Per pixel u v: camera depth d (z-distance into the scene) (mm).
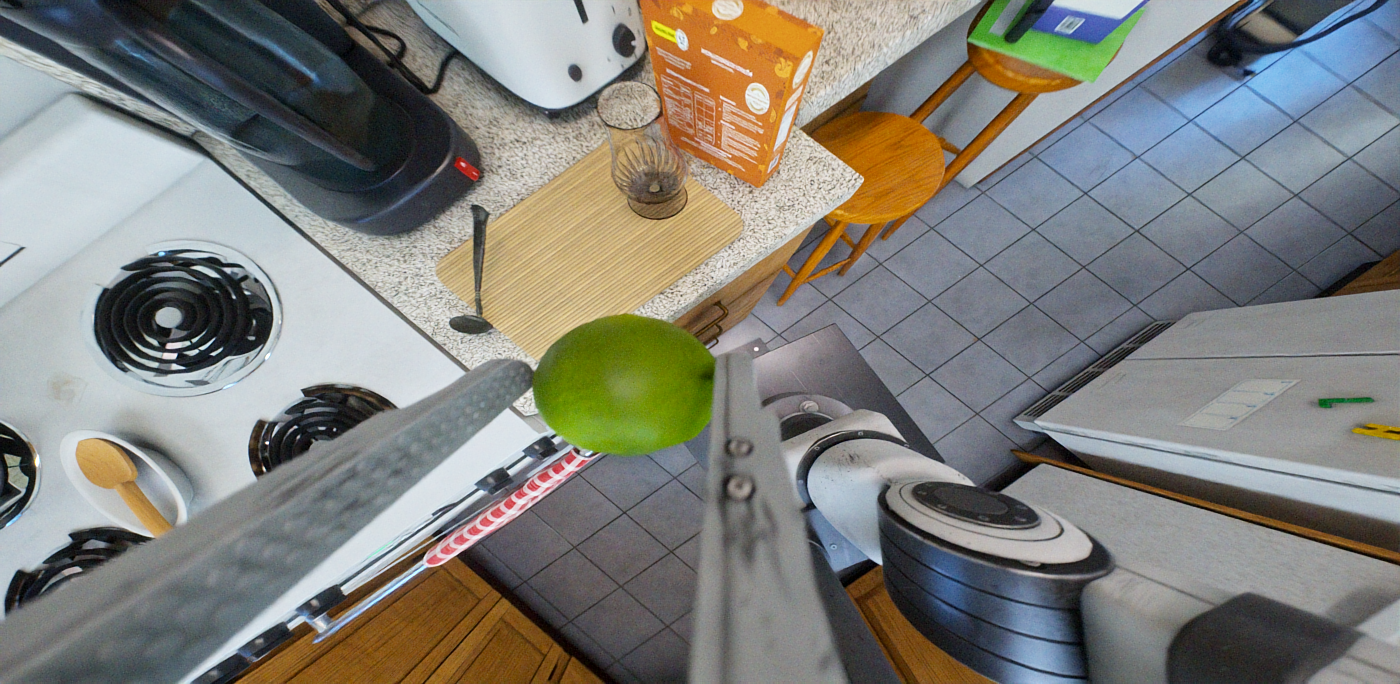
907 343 1202
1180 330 1028
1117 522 792
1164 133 1192
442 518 433
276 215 326
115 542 340
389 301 321
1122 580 100
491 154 320
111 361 328
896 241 1213
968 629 114
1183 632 81
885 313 1208
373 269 321
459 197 311
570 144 318
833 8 313
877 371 1203
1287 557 587
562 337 95
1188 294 1175
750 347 1206
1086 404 999
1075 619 100
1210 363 867
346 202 280
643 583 1212
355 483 55
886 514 148
